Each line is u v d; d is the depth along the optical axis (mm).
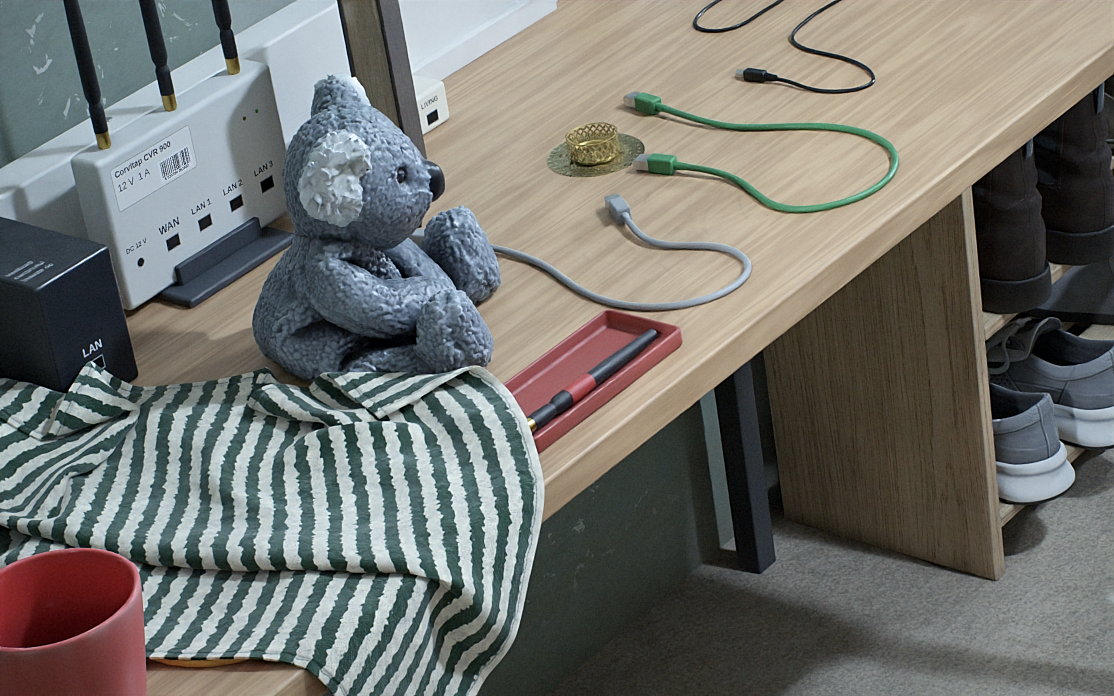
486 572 2013
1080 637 3120
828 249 2297
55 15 2459
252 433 2175
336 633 1935
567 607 3161
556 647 3161
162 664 1939
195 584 2012
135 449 2171
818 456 3308
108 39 2509
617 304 2261
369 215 2172
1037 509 3335
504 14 2720
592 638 3207
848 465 3285
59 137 2401
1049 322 3312
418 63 2653
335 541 2013
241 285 2382
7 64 2431
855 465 3278
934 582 3242
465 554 2007
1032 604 3182
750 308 2235
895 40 2608
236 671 1921
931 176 2377
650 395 2146
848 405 3243
